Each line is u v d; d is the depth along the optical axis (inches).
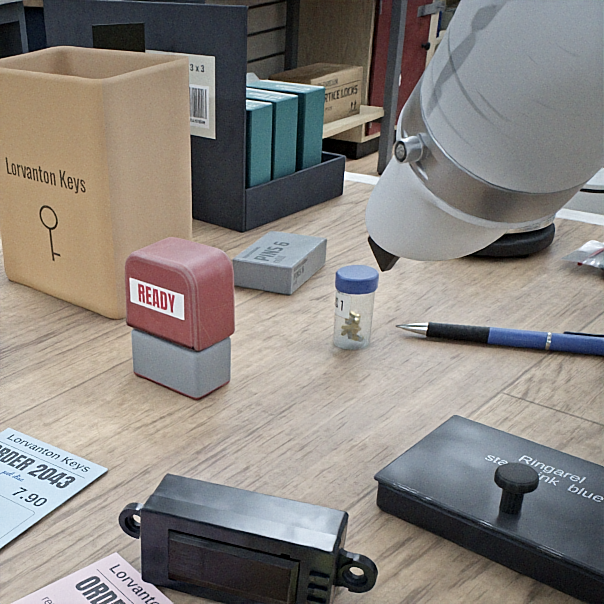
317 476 16.18
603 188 93.92
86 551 14.88
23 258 24.82
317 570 12.35
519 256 24.05
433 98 12.85
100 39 26.22
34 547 15.09
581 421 17.00
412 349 20.08
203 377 18.63
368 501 15.41
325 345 20.61
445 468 14.86
